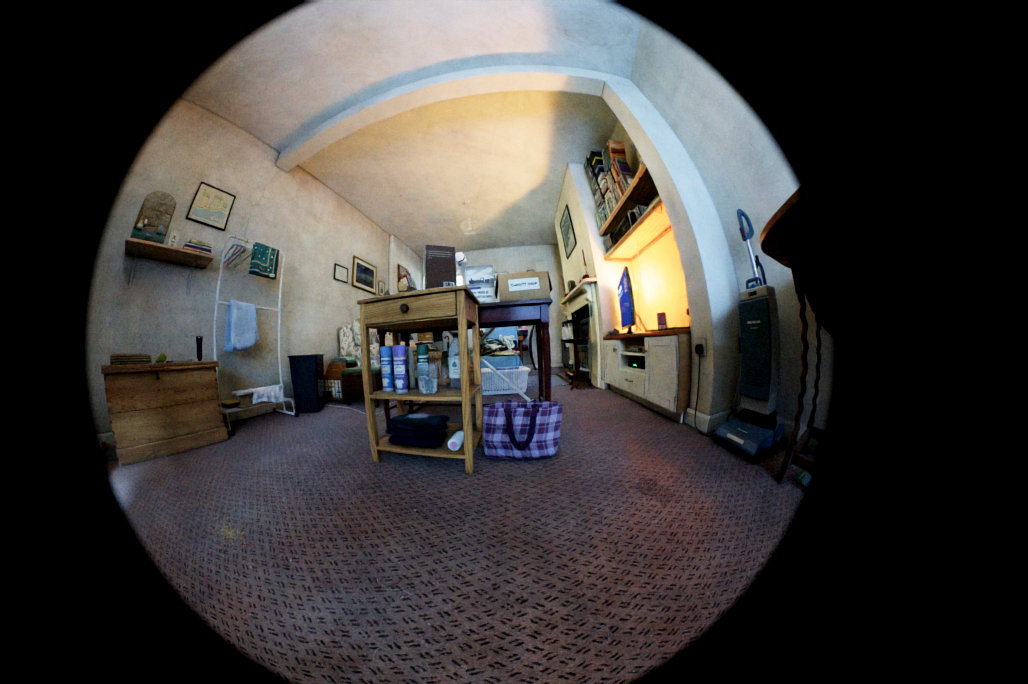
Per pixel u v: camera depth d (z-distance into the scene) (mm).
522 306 1210
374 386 2000
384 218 3443
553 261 4719
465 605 262
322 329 2461
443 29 498
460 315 853
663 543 269
